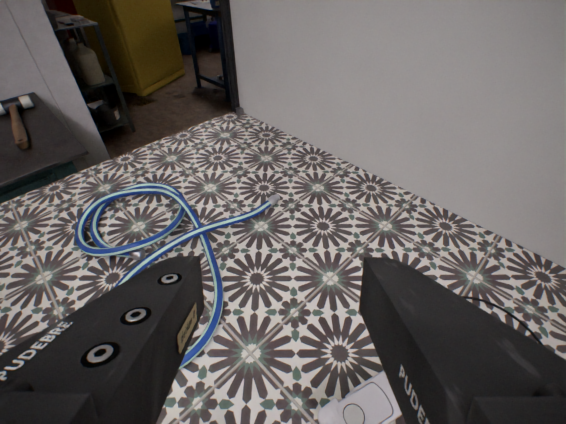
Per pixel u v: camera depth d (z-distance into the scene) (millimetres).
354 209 605
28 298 457
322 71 654
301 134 803
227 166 723
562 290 459
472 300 449
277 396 357
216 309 428
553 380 60
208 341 399
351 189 653
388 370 91
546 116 414
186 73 3755
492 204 530
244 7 724
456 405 55
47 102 1096
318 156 753
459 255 515
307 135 788
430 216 588
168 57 3369
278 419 339
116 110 2465
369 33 539
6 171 673
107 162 742
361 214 594
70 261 511
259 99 857
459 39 444
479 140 494
